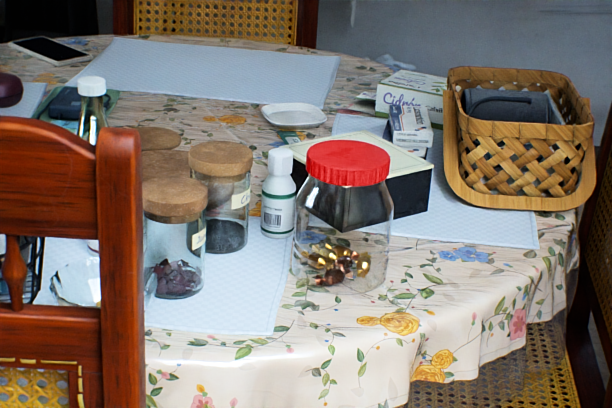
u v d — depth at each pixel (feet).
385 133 5.608
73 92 5.961
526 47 12.064
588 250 5.913
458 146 5.200
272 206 4.597
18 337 3.019
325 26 12.177
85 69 6.578
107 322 2.957
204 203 4.061
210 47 7.128
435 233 4.801
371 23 12.116
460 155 5.177
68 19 11.409
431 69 12.260
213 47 7.131
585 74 12.123
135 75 6.539
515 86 5.696
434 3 11.966
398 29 12.115
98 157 2.738
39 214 2.839
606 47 11.984
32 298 4.047
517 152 5.008
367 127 5.957
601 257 5.621
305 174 4.885
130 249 2.852
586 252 5.953
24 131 2.734
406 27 12.098
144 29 7.582
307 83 6.578
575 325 6.192
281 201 4.585
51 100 6.005
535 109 5.396
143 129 5.685
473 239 4.768
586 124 4.957
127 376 3.037
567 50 12.036
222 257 4.493
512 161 5.167
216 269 4.396
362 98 6.230
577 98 5.302
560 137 4.957
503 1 11.889
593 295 5.691
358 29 12.156
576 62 12.079
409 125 5.503
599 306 5.531
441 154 5.661
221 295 4.209
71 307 3.039
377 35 12.163
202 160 4.352
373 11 12.062
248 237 4.672
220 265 4.429
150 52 6.969
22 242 4.095
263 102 6.220
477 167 5.180
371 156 4.207
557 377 5.692
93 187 2.799
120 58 6.817
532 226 4.920
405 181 4.857
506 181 5.120
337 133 5.842
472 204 5.112
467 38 12.085
